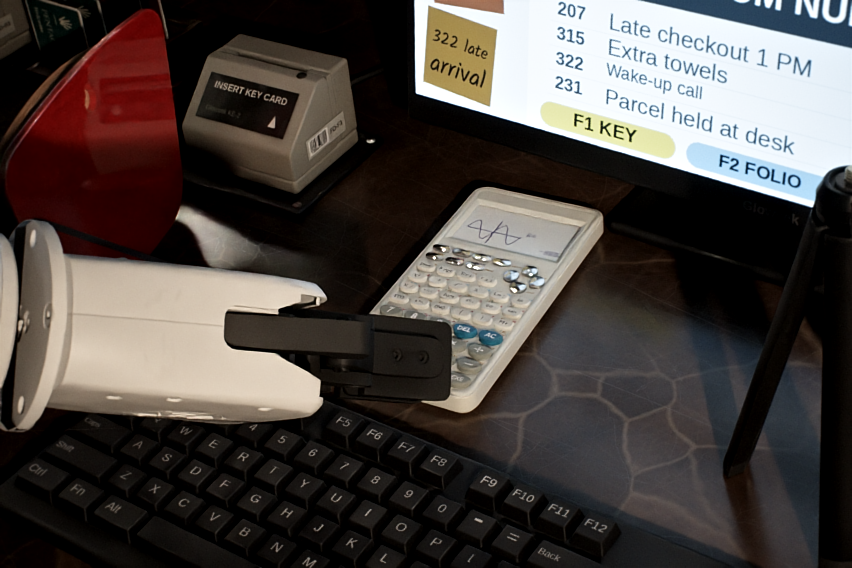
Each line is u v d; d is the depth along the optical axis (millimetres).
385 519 712
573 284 870
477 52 906
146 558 713
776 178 819
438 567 686
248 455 751
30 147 799
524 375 812
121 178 892
